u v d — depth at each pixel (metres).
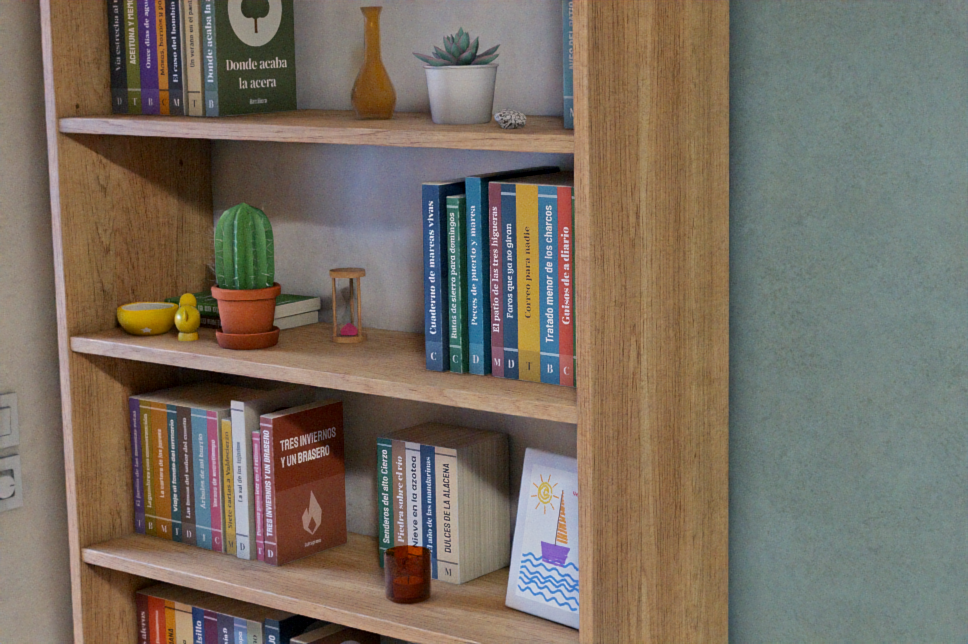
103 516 2.793
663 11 2.217
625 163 2.184
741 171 2.363
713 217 2.338
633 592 2.272
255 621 2.698
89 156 2.717
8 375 3.096
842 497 2.339
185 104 2.645
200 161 2.881
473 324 2.377
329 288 2.784
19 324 3.104
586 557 2.204
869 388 2.297
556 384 2.311
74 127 2.650
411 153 2.655
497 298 2.348
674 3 2.233
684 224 2.289
